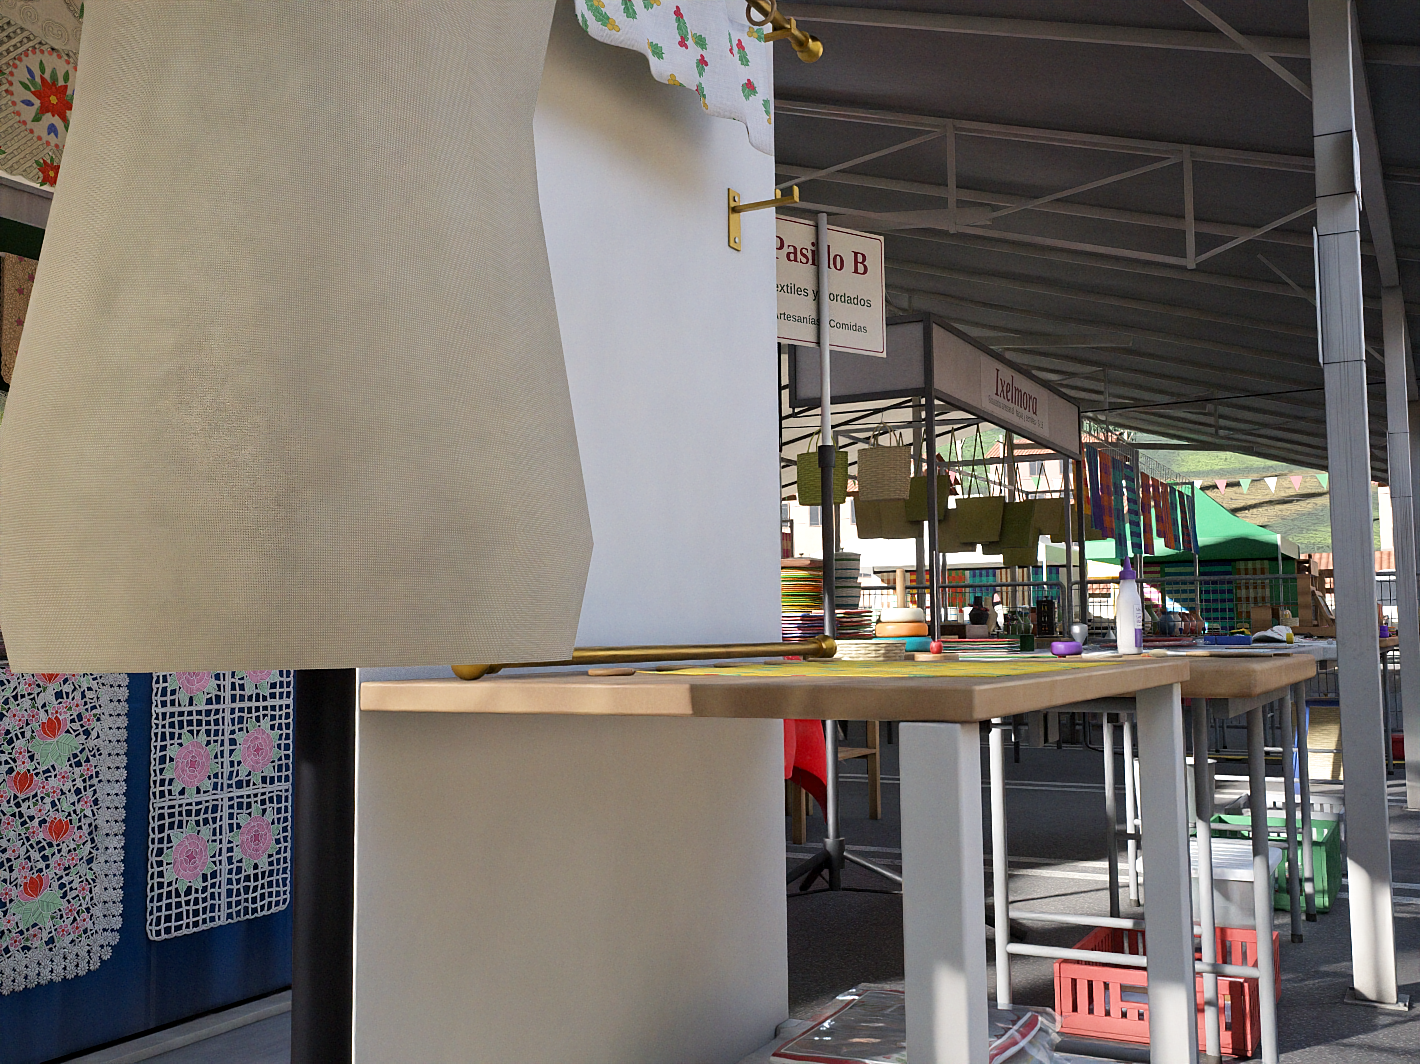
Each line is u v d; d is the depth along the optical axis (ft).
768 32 5.817
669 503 4.889
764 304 5.659
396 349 1.935
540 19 2.389
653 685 3.067
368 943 3.452
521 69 2.323
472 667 3.434
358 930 3.423
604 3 4.202
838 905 13.425
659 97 4.964
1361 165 15.290
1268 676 5.818
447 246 2.047
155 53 1.889
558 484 2.215
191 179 1.847
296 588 1.804
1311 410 39.982
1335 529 10.034
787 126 21.748
